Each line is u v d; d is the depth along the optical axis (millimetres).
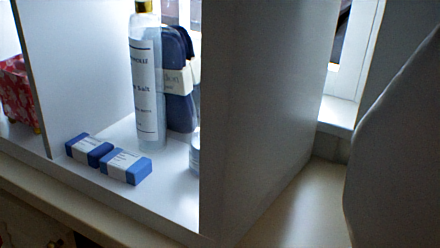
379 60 760
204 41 503
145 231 760
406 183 469
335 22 752
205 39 501
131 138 922
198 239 699
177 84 832
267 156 706
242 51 509
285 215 792
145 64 760
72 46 799
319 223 775
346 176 570
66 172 841
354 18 857
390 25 723
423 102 448
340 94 951
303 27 639
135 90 801
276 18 554
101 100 911
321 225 770
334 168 908
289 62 642
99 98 904
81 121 885
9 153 945
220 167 590
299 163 876
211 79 525
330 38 760
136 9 723
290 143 782
